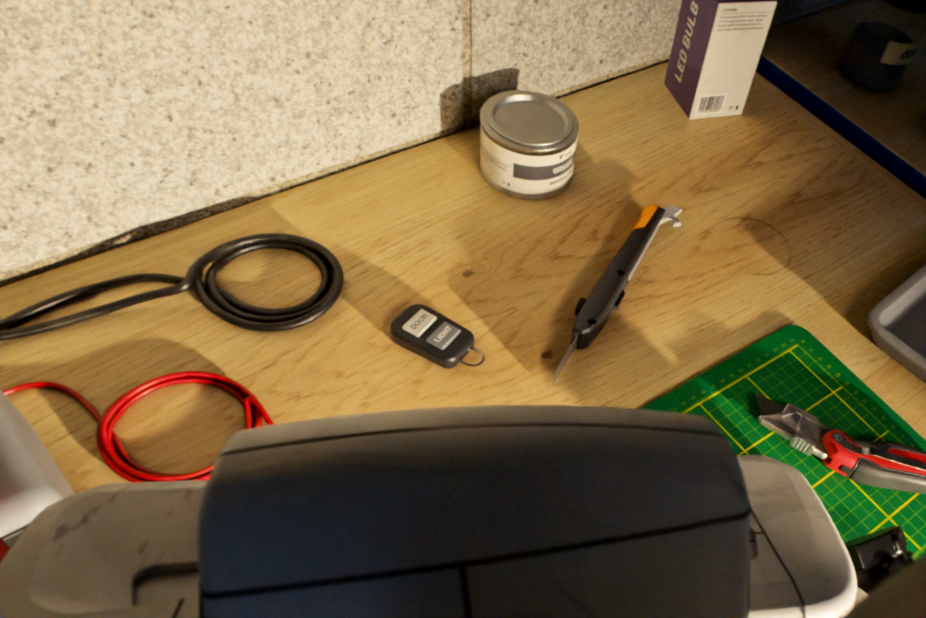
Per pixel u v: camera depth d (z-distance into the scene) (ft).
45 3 1.372
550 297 1.953
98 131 1.581
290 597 0.269
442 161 2.157
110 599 0.512
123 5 1.455
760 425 1.839
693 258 2.136
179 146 1.717
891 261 2.296
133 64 1.538
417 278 1.902
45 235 1.657
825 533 0.665
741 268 2.151
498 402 1.745
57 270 1.713
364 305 1.824
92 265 1.738
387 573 0.274
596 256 2.066
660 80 2.590
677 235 2.176
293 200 1.966
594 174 2.253
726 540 0.310
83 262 1.738
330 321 1.779
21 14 1.360
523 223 2.082
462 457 0.281
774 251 2.218
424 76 2.025
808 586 0.598
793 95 2.801
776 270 2.175
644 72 2.598
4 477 1.160
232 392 1.617
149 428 1.548
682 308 2.021
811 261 2.226
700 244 2.173
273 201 1.951
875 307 2.046
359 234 1.945
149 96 1.600
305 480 0.268
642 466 0.298
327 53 1.798
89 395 1.562
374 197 2.028
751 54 2.380
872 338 2.097
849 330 2.097
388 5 1.816
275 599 0.268
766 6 2.258
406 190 2.065
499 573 0.285
